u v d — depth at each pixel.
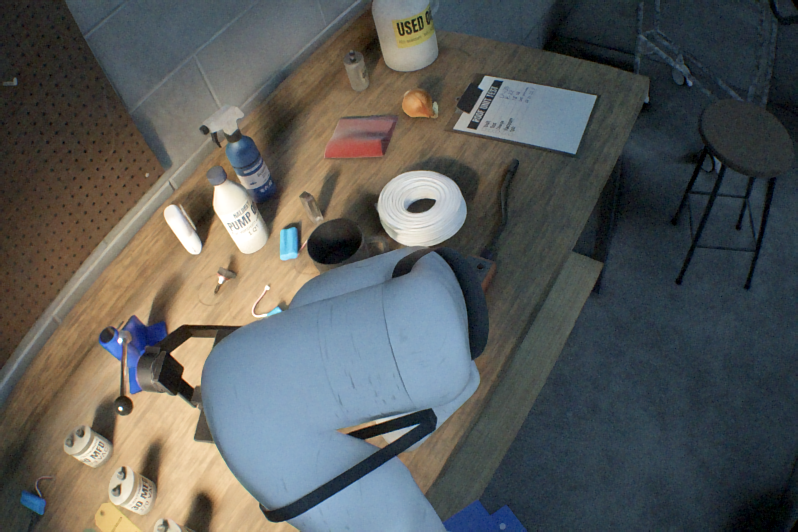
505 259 1.086
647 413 1.710
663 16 2.903
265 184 1.281
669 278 1.969
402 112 1.397
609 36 2.861
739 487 1.473
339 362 0.333
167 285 1.232
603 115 1.255
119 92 1.062
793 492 1.370
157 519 0.917
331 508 0.339
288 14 1.366
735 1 2.923
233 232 1.170
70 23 0.876
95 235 1.109
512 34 2.502
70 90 0.939
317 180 1.319
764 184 2.100
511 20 2.444
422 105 1.322
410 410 0.351
